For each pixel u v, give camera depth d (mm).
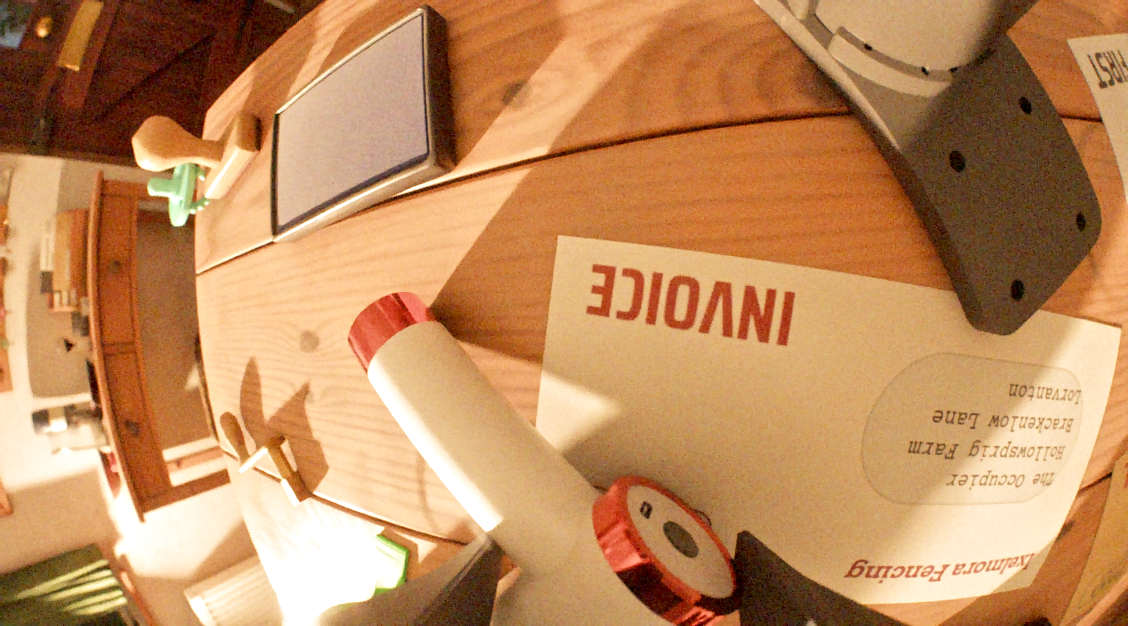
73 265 487
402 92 123
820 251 93
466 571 69
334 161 135
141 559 543
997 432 71
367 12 146
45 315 427
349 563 164
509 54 121
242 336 186
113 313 537
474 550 78
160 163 129
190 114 975
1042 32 55
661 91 105
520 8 119
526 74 119
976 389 75
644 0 105
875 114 77
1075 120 55
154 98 804
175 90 887
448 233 130
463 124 127
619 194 111
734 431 100
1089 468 51
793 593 56
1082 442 55
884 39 63
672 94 104
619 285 111
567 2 114
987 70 62
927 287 82
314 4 1290
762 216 98
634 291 109
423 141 119
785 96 94
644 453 109
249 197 180
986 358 74
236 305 188
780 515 95
